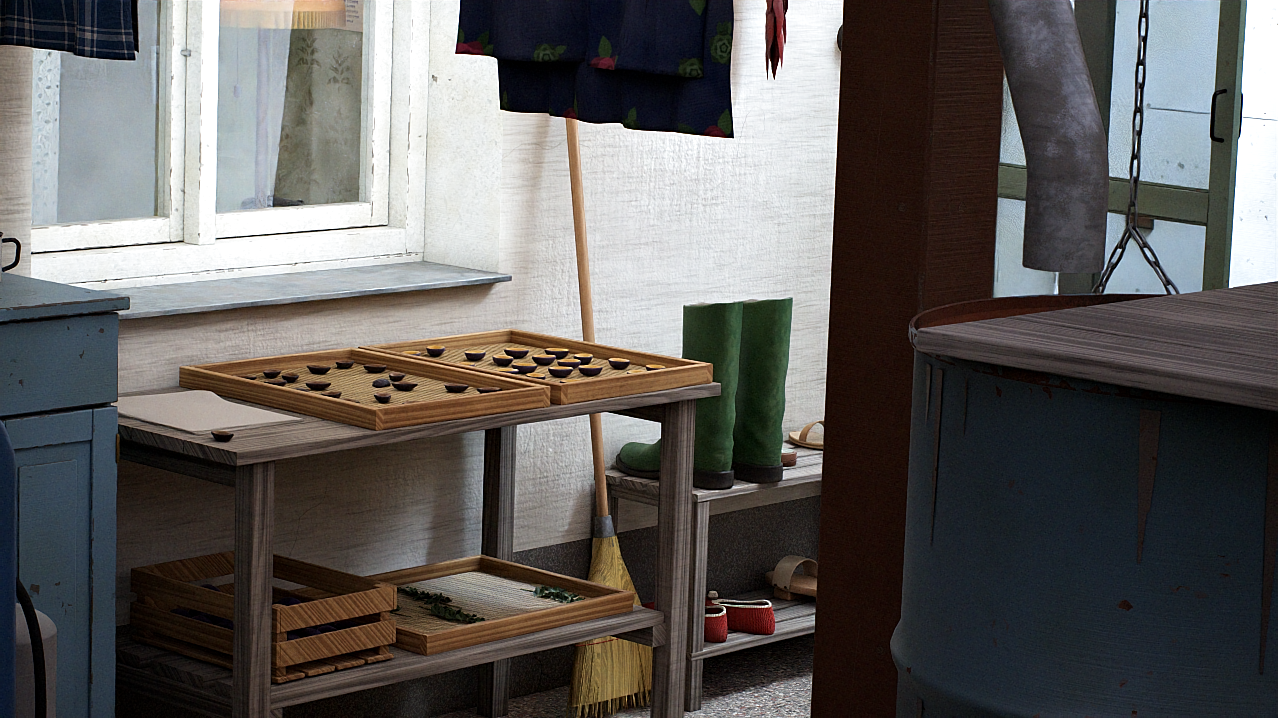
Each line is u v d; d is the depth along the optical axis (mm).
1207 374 2435
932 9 3059
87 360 4928
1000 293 6797
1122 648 2551
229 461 4936
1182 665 2535
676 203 6429
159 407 5264
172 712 5624
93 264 5624
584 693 6091
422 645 5386
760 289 6659
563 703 6244
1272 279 7345
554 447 6260
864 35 3120
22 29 4066
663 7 3345
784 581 6659
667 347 6467
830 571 3213
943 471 2680
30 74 5214
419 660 5351
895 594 3157
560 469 6281
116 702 5527
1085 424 2544
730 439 6198
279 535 5756
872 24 3111
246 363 5584
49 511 4917
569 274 6226
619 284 6336
